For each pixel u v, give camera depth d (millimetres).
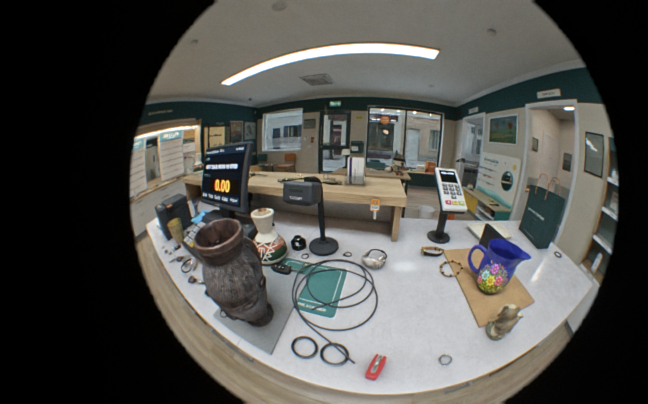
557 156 2201
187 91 1291
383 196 482
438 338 209
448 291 328
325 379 125
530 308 197
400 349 195
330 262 423
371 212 681
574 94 502
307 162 5272
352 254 468
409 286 354
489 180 2809
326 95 4559
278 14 778
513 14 380
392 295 327
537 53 682
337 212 691
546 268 303
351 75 3018
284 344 172
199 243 130
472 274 369
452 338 203
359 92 4352
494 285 263
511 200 2091
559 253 338
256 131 5000
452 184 505
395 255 474
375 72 2831
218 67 1276
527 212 547
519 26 487
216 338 402
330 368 149
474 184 5100
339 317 260
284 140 5252
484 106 2847
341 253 468
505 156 2271
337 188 525
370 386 121
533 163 2362
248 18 614
